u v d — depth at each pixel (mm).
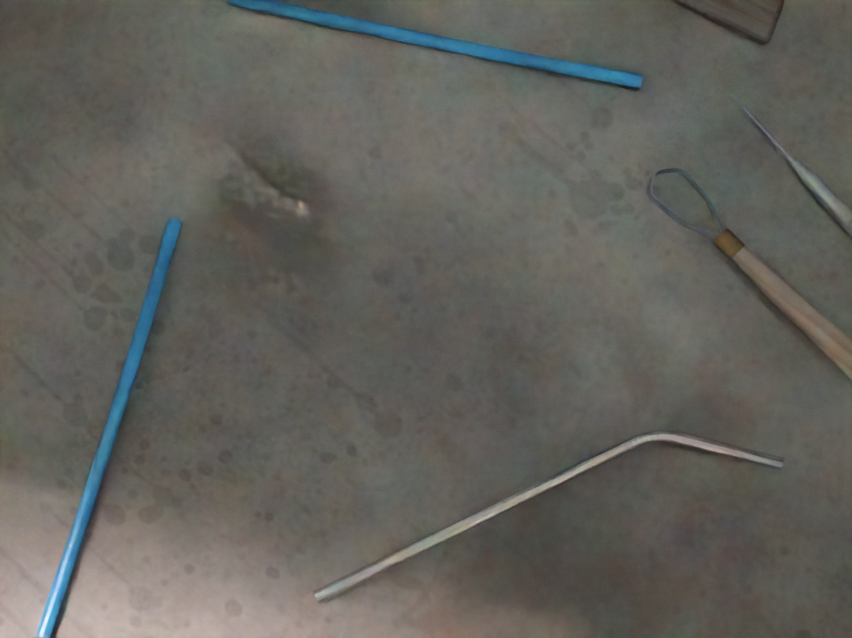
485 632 938
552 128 1001
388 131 1000
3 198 988
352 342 972
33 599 939
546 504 953
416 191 992
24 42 1009
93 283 978
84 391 964
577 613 940
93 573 942
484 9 1017
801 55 1013
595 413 965
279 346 971
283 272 980
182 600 940
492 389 967
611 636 938
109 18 1013
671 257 985
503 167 996
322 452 958
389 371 969
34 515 949
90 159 994
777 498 955
